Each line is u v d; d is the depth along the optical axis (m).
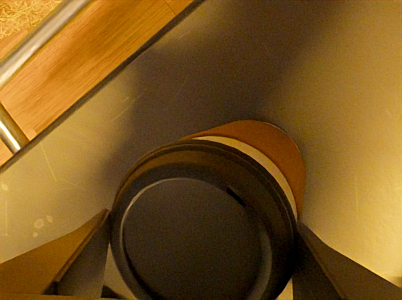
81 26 1.156
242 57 0.306
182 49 0.314
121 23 1.132
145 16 1.117
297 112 0.304
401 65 0.286
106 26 1.142
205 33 0.309
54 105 1.208
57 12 0.339
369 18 0.286
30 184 0.357
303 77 0.300
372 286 0.177
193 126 0.321
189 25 0.310
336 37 0.292
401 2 0.281
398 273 0.308
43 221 0.360
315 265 0.198
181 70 0.316
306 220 0.315
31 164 0.353
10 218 0.366
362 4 0.285
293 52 0.299
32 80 1.209
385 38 0.286
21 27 1.190
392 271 0.309
